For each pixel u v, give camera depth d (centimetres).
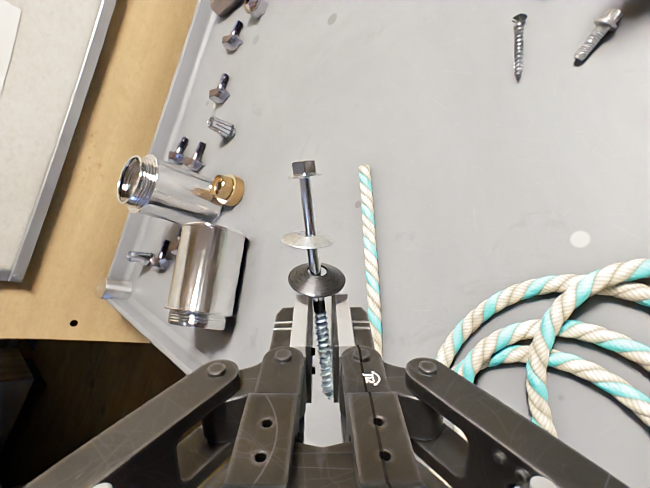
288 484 8.3
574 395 19.5
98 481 8.7
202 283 33.6
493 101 25.5
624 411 18.3
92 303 53.8
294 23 41.4
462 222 25.0
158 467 9.9
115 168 52.5
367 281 27.6
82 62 47.1
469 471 10.5
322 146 34.6
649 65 20.8
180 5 54.0
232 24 49.8
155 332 42.5
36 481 8.9
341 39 36.1
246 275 37.3
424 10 30.7
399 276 26.9
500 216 23.6
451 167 26.3
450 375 11.7
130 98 52.1
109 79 50.1
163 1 52.6
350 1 36.5
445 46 28.8
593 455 18.7
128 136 52.8
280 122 39.2
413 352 25.1
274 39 43.1
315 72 37.4
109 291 49.3
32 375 269.6
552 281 20.3
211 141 46.8
